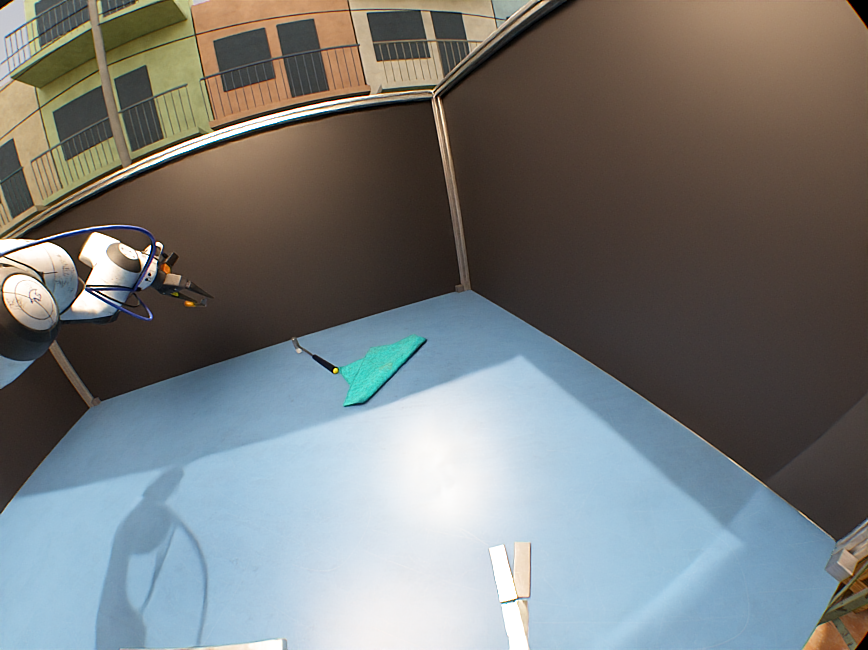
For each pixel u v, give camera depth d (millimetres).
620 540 294
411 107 885
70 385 819
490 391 634
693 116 255
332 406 690
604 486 372
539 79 474
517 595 270
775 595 147
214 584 316
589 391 561
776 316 236
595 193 478
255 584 320
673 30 214
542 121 524
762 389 267
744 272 267
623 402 508
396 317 1102
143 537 382
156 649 206
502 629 241
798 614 115
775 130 170
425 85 4998
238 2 3747
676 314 392
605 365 594
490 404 598
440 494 432
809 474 197
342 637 255
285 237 952
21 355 162
